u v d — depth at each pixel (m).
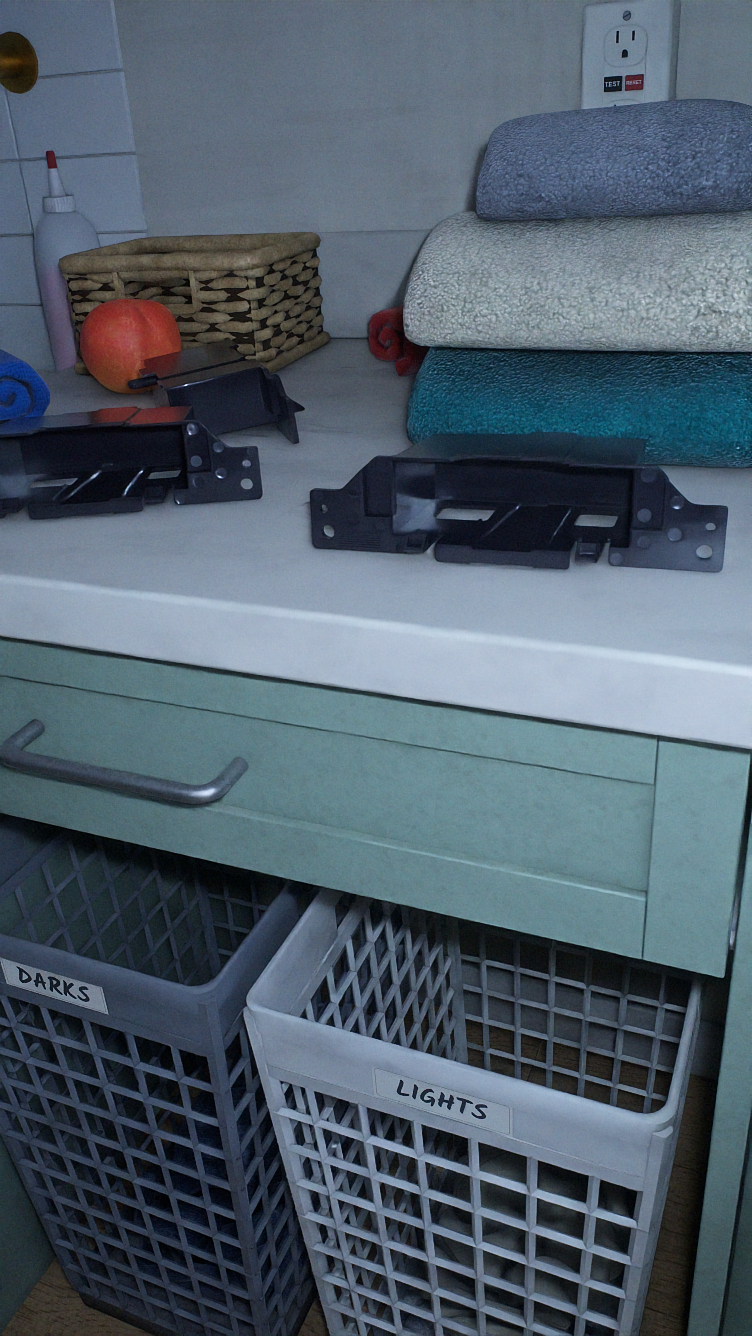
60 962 0.814
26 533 0.609
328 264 1.052
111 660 0.590
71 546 0.585
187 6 1.014
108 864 1.185
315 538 0.555
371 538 0.545
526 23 0.909
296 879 0.611
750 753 0.464
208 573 0.537
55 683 0.616
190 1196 0.928
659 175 0.585
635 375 0.636
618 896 0.526
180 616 0.516
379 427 0.767
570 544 0.514
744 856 0.586
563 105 0.927
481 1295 0.819
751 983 0.519
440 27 0.937
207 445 0.622
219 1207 0.917
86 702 0.622
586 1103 0.660
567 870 0.539
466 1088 0.697
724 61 0.866
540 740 0.503
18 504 0.613
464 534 0.537
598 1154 0.680
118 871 1.140
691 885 0.506
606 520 0.569
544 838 0.536
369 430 0.762
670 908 0.517
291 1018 0.737
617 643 0.440
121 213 1.132
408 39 0.951
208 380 0.740
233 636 0.509
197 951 1.297
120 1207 1.242
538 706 0.460
